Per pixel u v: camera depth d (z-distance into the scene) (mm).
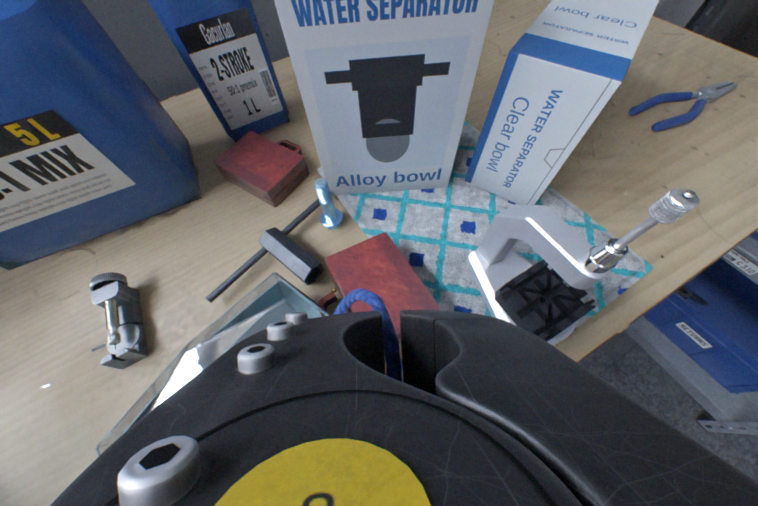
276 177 354
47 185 280
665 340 989
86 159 278
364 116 271
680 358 959
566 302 241
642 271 297
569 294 244
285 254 306
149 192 333
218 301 311
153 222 369
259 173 359
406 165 327
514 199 340
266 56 365
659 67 468
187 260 339
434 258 317
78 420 262
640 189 353
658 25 529
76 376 281
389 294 261
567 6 270
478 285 294
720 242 313
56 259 350
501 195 347
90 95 247
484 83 473
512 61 238
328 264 280
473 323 68
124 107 271
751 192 342
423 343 82
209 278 325
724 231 319
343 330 68
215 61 338
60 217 310
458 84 248
